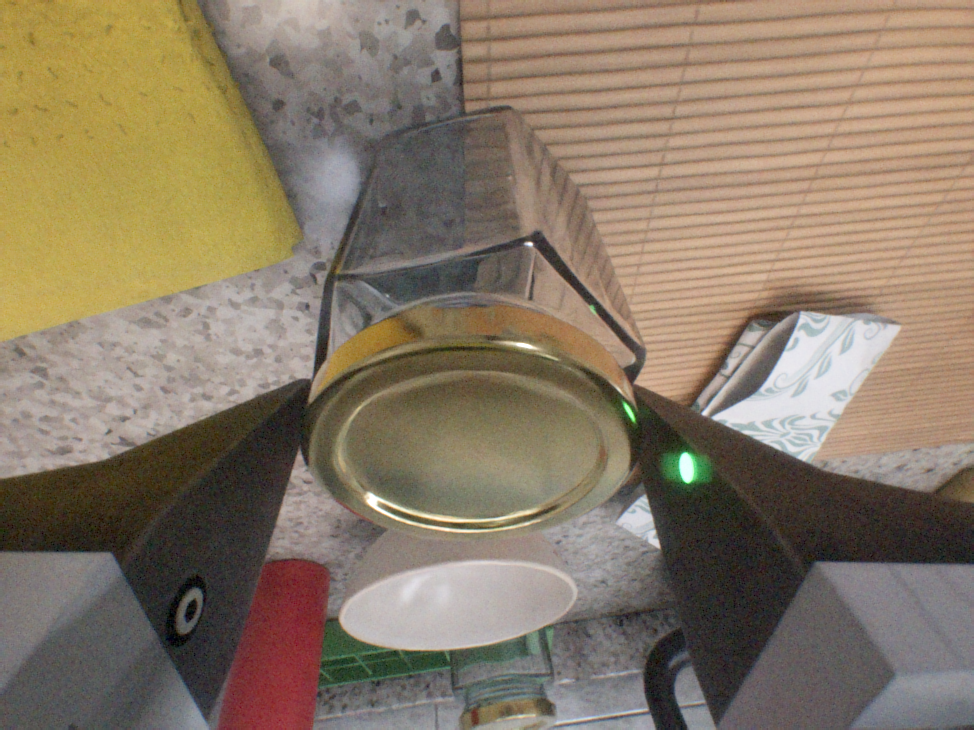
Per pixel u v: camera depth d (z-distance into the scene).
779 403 0.208
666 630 0.464
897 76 0.143
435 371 0.072
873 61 0.140
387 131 0.141
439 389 0.077
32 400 0.198
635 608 0.470
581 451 0.089
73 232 0.129
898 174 0.166
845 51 0.137
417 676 0.445
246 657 0.277
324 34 0.123
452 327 0.070
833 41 0.135
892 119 0.152
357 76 0.131
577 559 0.372
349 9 0.120
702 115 0.145
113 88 0.110
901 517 0.059
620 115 0.142
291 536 0.299
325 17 0.121
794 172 0.161
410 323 0.072
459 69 0.132
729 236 0.176
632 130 0.146
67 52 0.104
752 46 0.133
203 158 0.122
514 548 0.224
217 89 0.117
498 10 0.121
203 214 0.129
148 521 0.056
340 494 0.096
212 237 0.133
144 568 0.054
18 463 0.224
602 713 0.431
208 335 0.185
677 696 0.438
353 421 0.083
